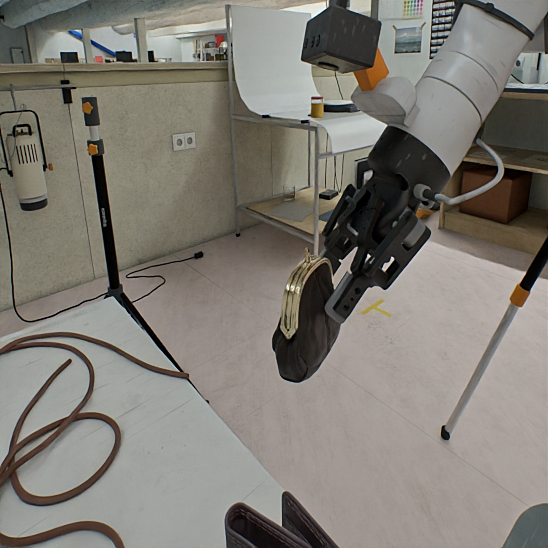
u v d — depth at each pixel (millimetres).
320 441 1314
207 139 2654
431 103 357
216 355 1709
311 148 3334
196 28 11850
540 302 2050
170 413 385
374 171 419
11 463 333
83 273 2275
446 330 1847
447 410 1423
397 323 1901
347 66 346
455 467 1223
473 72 355
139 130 2338
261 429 1360
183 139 2524
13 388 418
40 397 406
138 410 389
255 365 1649
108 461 333
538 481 1179
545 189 2915
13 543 277
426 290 2172
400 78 329
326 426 1368
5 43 11577
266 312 1999
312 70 3186
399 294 2138
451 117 353
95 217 2262
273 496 310
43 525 293
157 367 436
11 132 1925
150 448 350
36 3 8341
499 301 2063
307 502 1132
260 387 1536
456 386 1528
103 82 2165
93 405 396
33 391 414
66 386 420
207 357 1698
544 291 2147
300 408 1440
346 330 1856
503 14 347
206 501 307
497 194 2679
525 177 2762
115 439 353
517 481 1180
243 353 1718
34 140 1843
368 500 1135
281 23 2779
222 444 353
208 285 2252
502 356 1679
